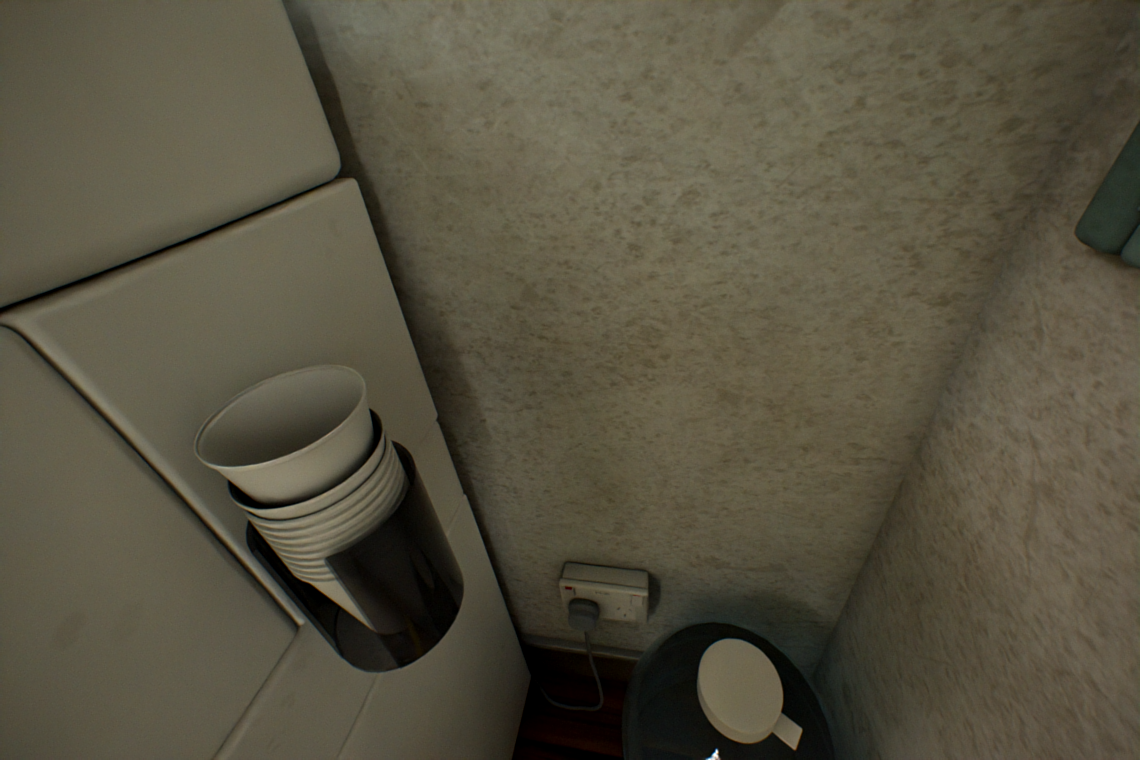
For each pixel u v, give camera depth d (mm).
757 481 471
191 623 223
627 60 282
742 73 276
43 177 169
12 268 162
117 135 188
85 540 183
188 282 214
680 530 539
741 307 364
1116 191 218
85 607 185
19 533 166
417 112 321
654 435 459
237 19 236
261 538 252
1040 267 283
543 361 429
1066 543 260
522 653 734
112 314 187
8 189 161
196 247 219
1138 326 226
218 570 234
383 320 358
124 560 195
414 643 417
